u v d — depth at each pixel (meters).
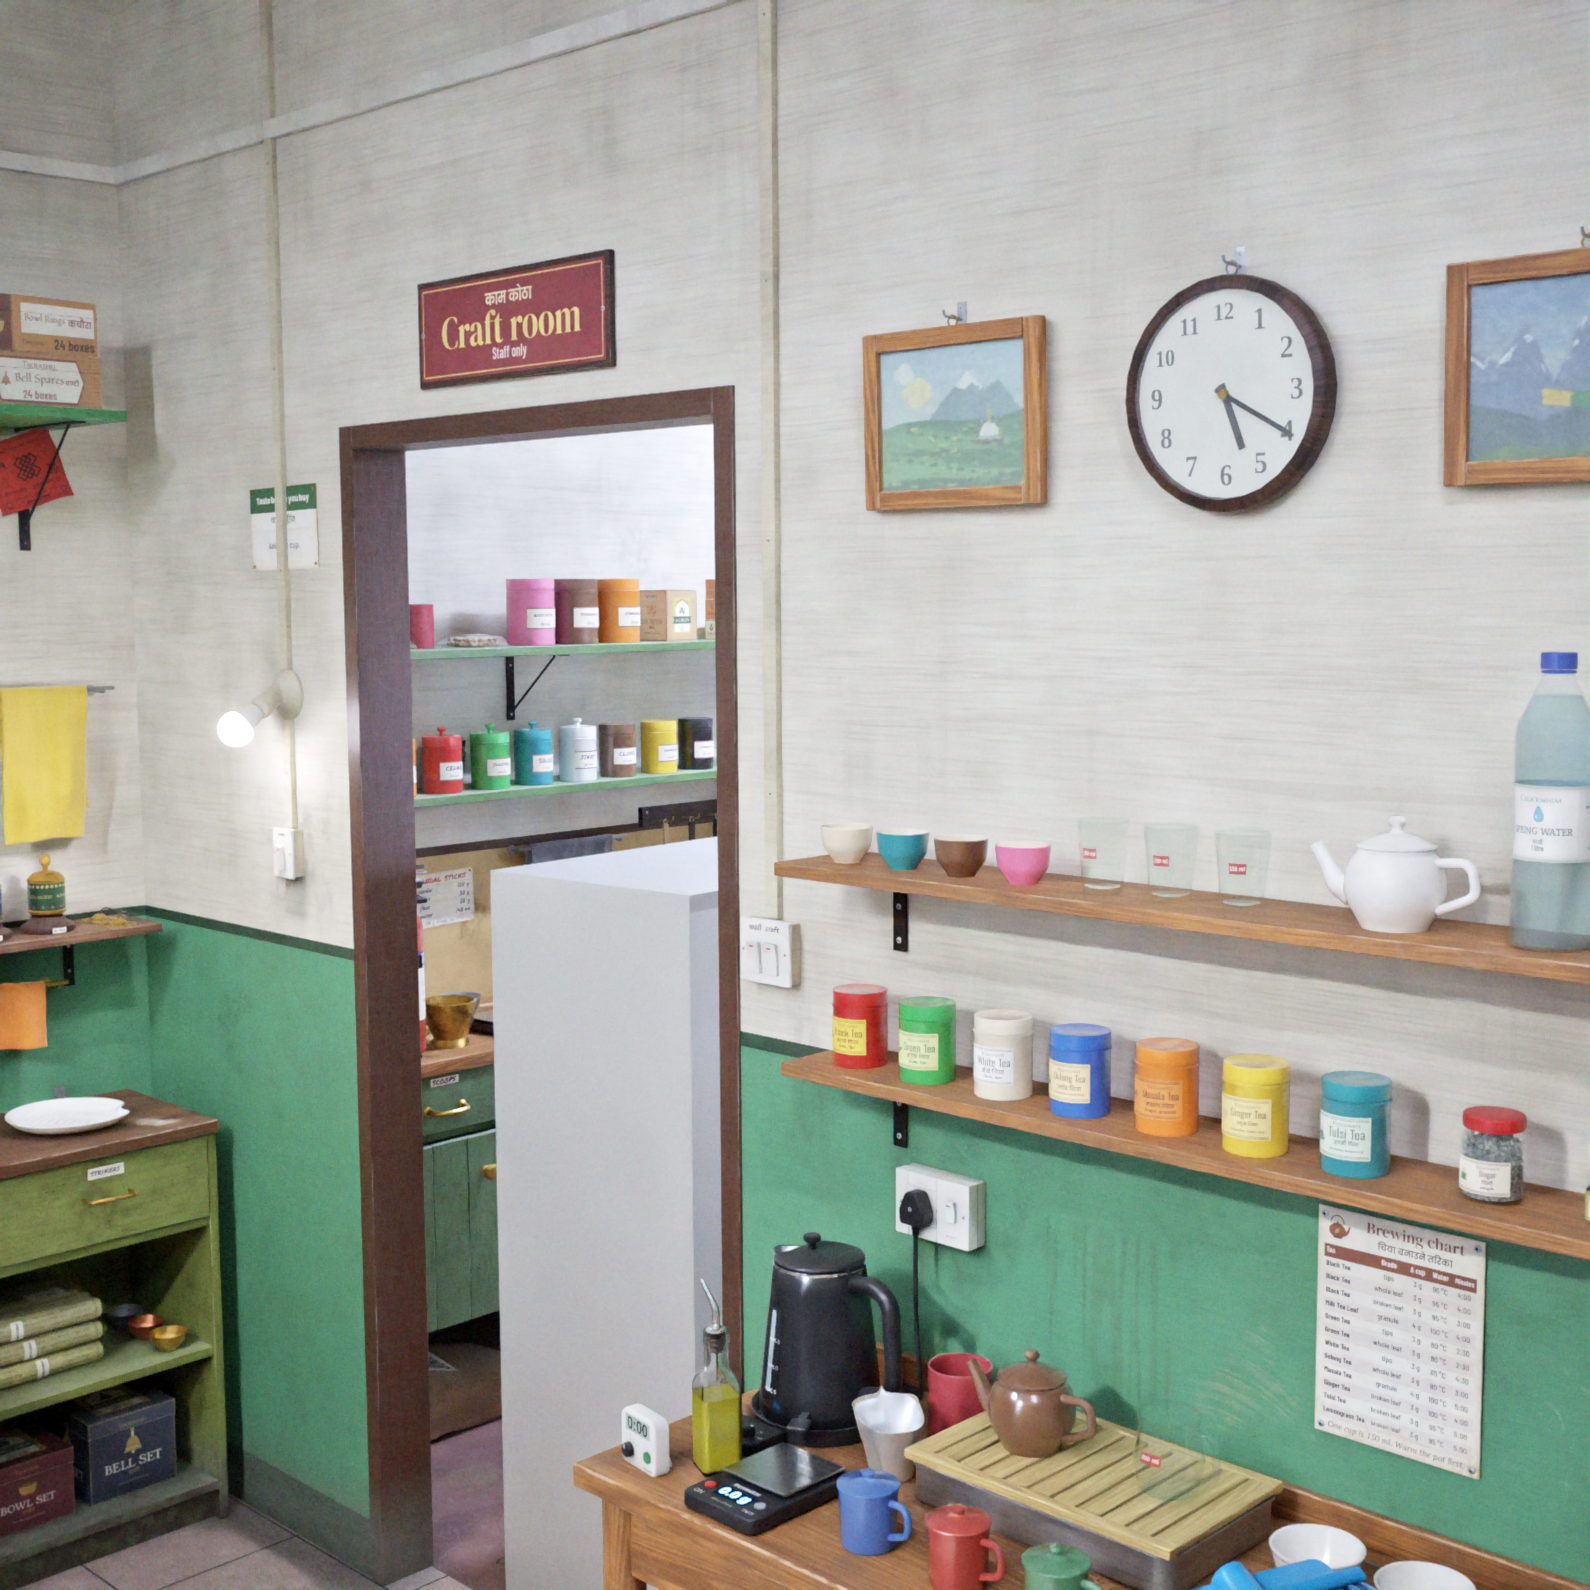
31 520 3.891
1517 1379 2.117
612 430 3.102
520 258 3.120
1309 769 2.233
